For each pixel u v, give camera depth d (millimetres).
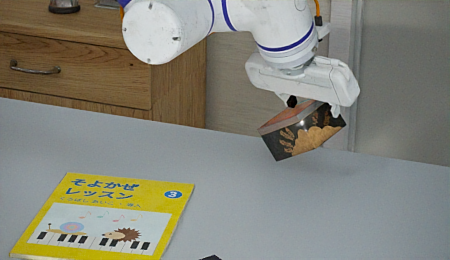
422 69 3302
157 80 3102
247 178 2113
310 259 1842
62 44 3107
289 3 1868
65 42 3101
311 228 1939
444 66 3277
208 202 2020
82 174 2093
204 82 3440
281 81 2037
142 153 2205
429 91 3317
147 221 1931
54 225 1911
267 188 2077
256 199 2035
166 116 3201
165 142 2255
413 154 3398
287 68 1953
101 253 1828
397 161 2196
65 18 3184
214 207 2003
